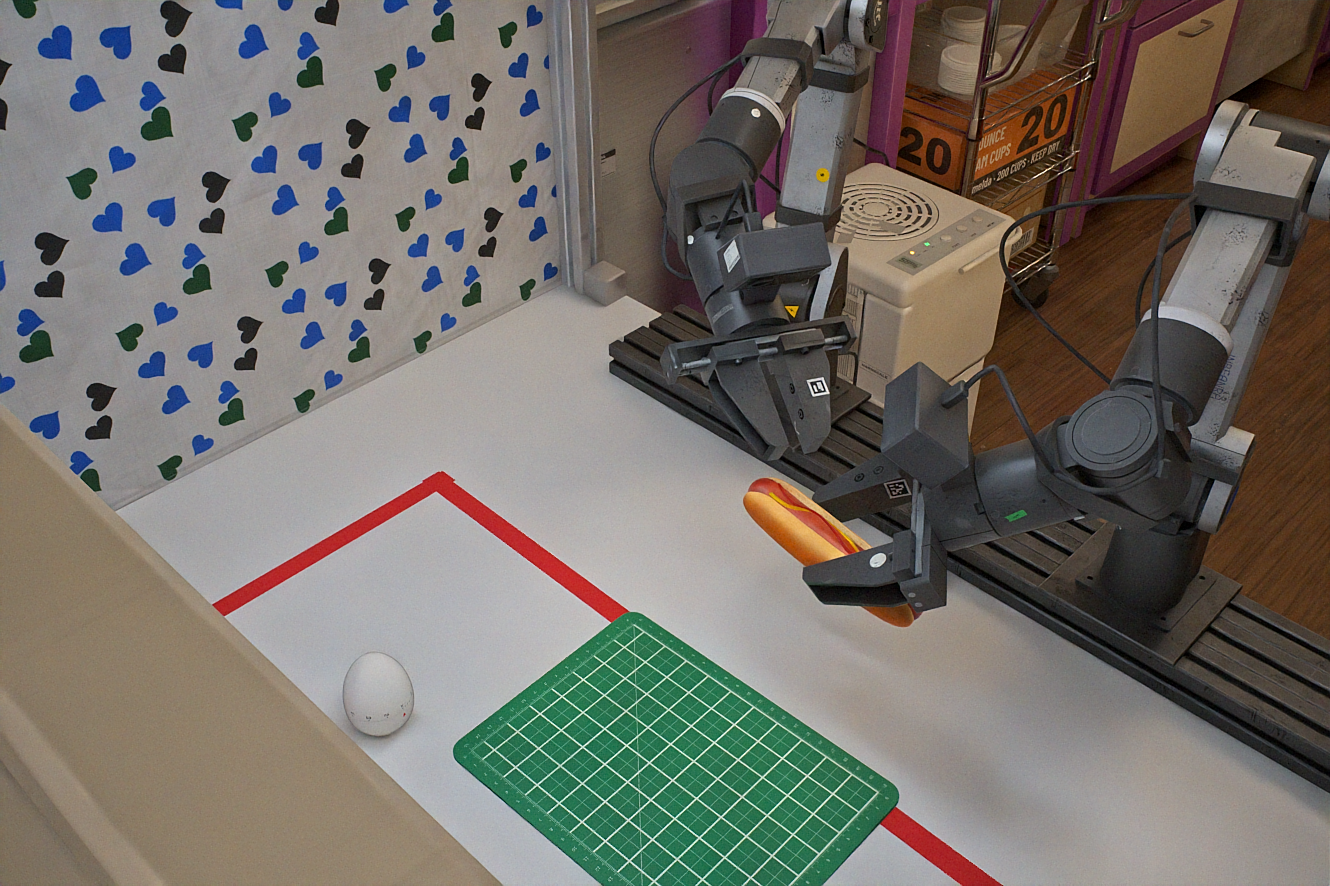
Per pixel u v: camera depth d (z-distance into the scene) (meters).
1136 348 0.819
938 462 0.800
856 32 1.108
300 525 1.273
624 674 1.118
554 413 1.416
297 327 1.356
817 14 1.077
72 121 1.089
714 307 0.971
